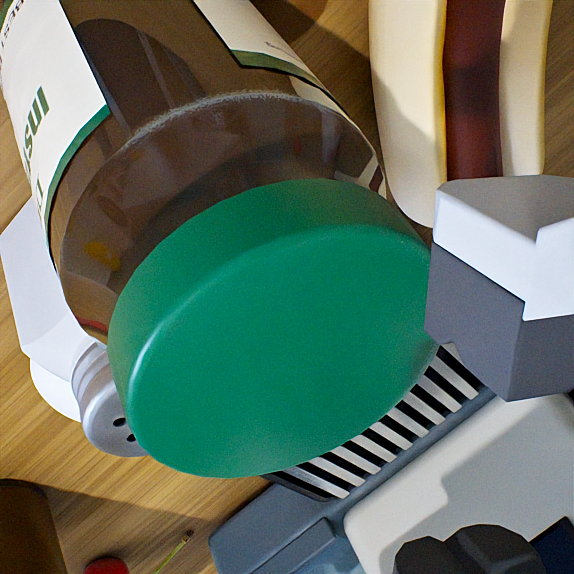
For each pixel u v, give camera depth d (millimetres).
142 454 235
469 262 69
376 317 145
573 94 347
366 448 384
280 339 138
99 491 401
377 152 324
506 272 64
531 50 267
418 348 158
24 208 273
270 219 129
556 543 349
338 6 273
